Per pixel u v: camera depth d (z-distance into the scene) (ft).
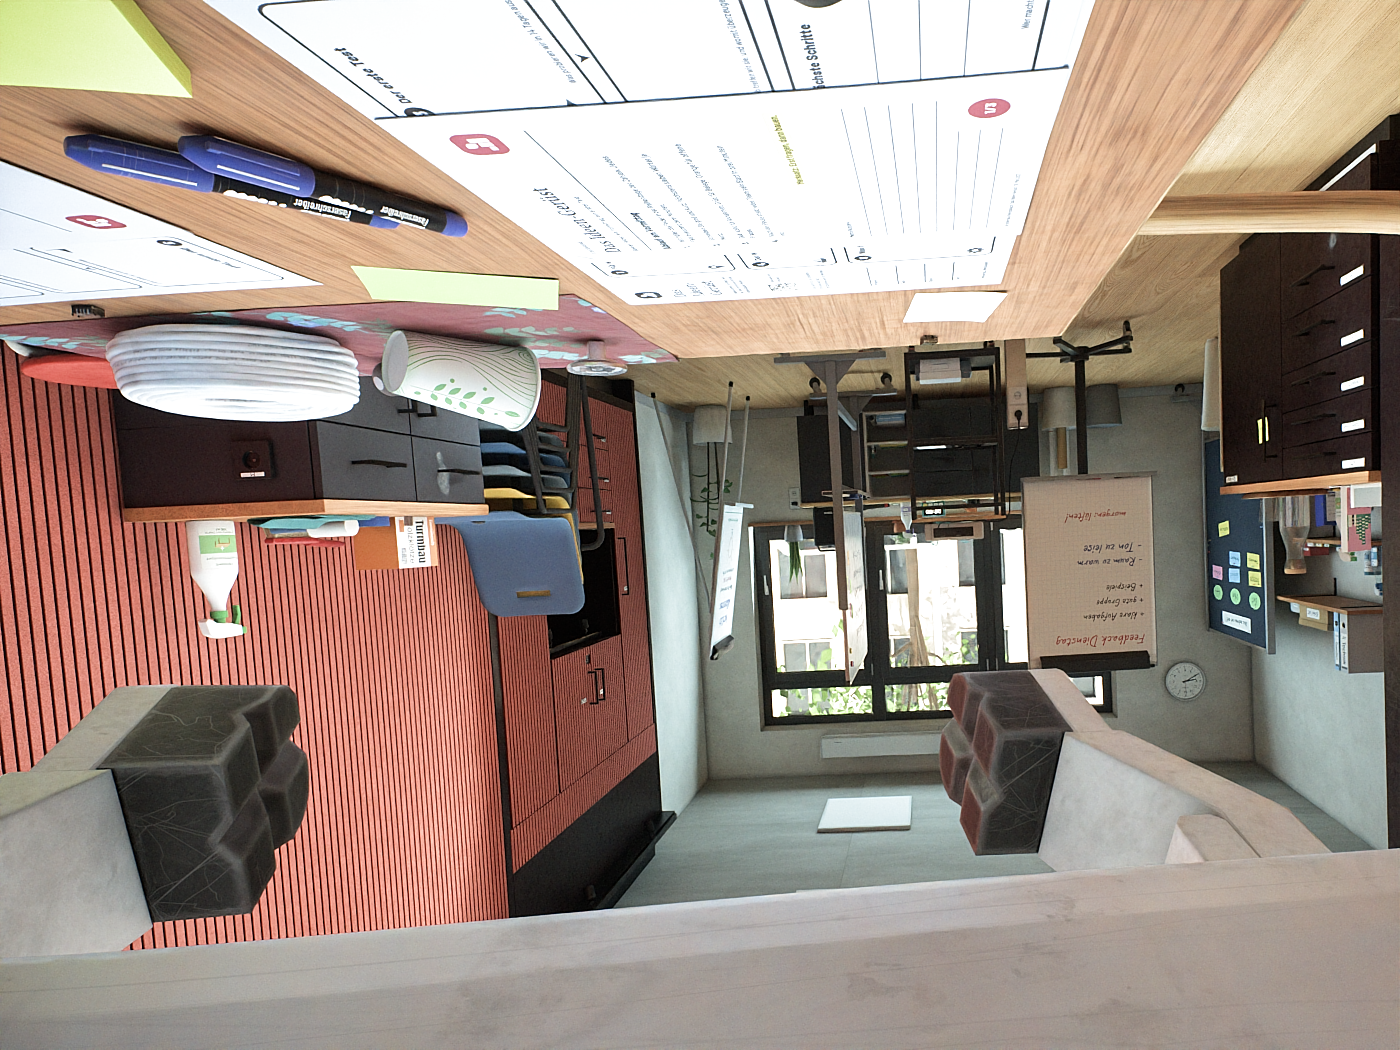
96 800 0.257
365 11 1.019
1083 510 15.225
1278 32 1.167
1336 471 8.030
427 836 10.032
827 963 0.185
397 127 1.295
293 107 1.238
